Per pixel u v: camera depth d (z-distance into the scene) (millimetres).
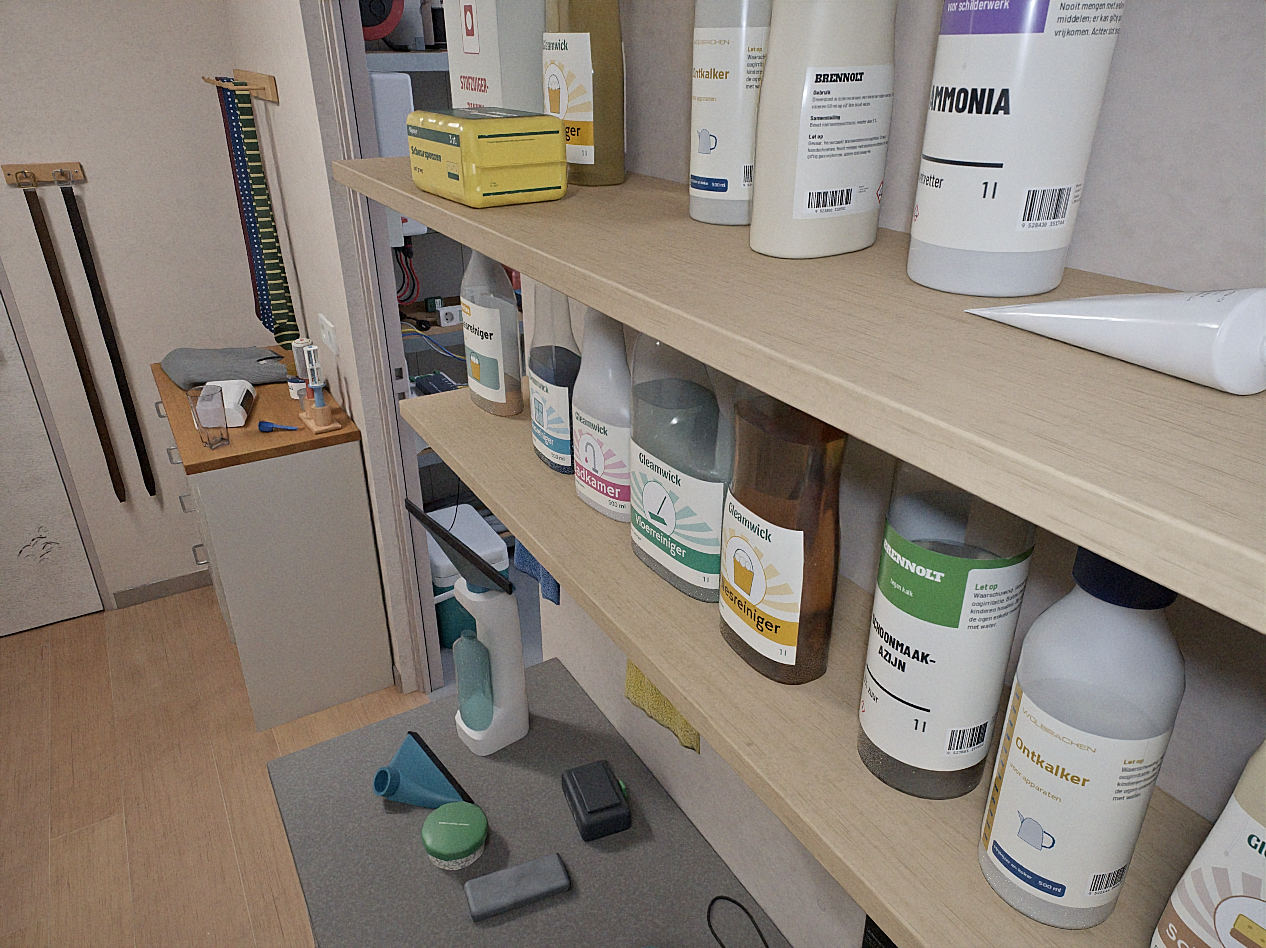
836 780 568
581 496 906
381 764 1266
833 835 530
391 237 2288
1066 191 455
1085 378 365
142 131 2729
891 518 542
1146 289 487
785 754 589
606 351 822
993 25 427
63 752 2586
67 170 2643
